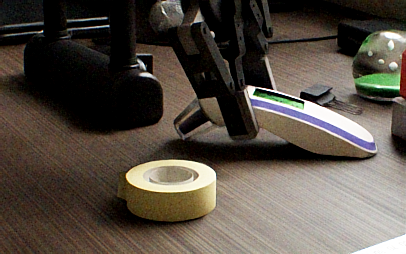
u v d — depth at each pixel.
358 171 0.625
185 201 0.530
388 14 1.160
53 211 0.538
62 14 0.780
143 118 0.696
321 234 0.524
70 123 0.698
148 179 0.559
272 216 0.545
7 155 0.625
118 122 0.687
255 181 0.599
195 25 0.567
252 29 0.651
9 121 0.697
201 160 0.632
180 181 0.565
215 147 0.660
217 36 0.610
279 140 0.681
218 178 0.601
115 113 0.687
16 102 0.745
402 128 0.691
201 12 0.586
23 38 0.942
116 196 0.564
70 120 0.705
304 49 0.972
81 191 0.569
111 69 0.697
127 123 0.688
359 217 0.550
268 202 0.566
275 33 1.044
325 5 1.198
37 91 0.779
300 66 0.900
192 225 0.528
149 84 0.691
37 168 0.604
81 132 0.679
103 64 0.714
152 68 0.794
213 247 0.501
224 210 0.551
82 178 0.590
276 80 0.845
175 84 0.818
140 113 0.693
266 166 0.627
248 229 0.526
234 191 0.581
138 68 0.705
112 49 0.695
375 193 0.588
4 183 0.576
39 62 0.780
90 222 0.525
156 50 0.940
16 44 0.943
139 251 0.492
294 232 0.525
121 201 0.557
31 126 0.687
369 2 1.187
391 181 0.610
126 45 0.692
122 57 0.694
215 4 0.593
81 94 0.726
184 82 0.825
